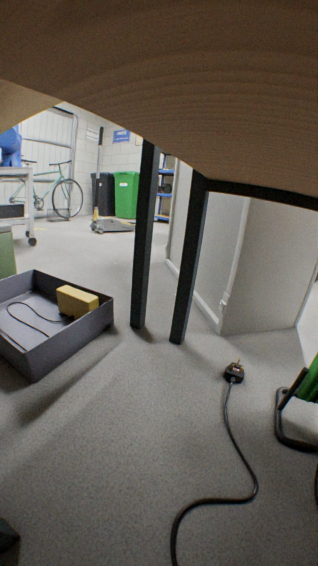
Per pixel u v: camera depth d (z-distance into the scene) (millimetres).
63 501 173
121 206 3600
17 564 75
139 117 117
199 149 184
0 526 97
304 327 664
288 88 55
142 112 109
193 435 301
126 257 1289
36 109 576
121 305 718
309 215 493
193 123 120
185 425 320
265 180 280
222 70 56
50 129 2758
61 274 928
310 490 180
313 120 73
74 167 3484
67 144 3184
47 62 51
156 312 697
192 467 245
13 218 1238
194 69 59
